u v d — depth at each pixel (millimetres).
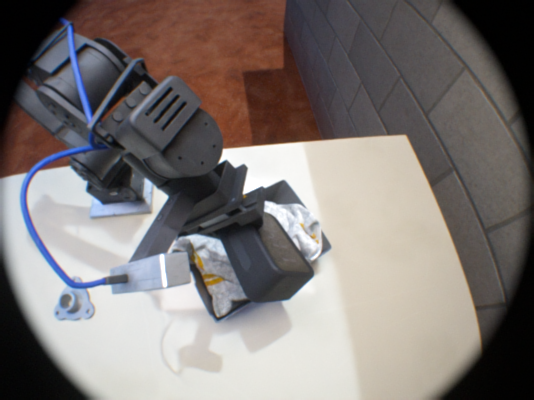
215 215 255
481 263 564
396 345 424
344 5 1074
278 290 261
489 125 501
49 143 1574
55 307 415
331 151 612
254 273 255
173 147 174
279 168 584
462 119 580
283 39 2175
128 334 414
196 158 187
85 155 354
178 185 239
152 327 423
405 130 824
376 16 856
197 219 265
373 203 553
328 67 1399
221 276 444
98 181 397
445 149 660
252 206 254
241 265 272
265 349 417
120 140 179
